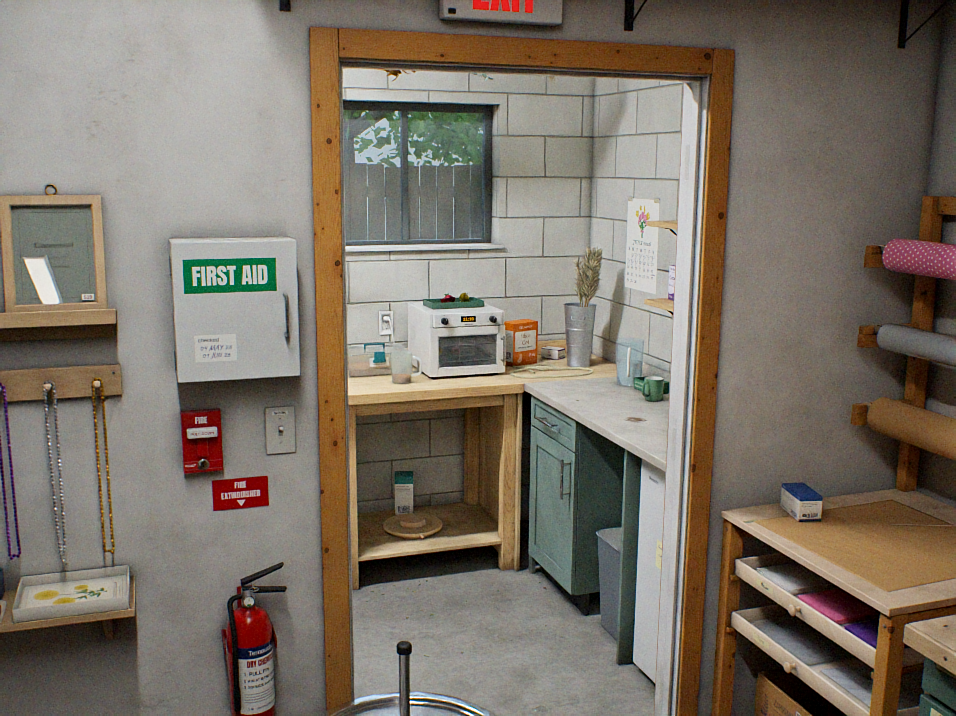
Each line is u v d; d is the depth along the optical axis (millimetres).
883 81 2761
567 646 3876
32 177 2103
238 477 2374
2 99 2056
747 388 2806
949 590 2261
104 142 2136
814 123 2713
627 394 4210
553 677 3638
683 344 2756
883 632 2200
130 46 2117
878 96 2765
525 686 3573
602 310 4985
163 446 2301
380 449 4917
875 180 2815
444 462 5043
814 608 2547
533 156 4888
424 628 4018
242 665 2342
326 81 2251
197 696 2444
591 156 4989
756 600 2962
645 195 4495
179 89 2166
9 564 2237
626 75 2530
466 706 2478
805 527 2658
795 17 2631
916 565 2404
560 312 5097
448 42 2326
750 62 2613
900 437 2704
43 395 2146
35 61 2062
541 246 4993
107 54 2105
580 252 5069
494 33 2372
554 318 5092
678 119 4184
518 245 4951
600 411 3913
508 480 4521
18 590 2176
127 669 2373
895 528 2653
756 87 2633
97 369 2204
